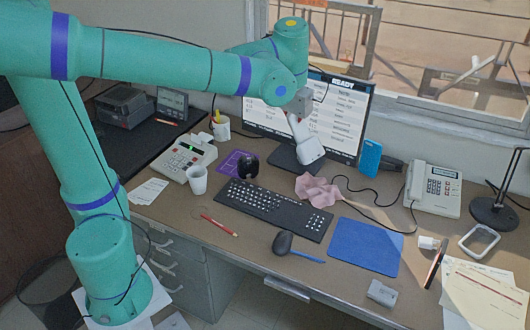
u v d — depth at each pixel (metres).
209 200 1.387
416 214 1.352
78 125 0.916
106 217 1.031
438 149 1.530
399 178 1.513
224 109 1.935
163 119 1.903
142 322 1.208
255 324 1.781
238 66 0.845
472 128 1.444
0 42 0.620
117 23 1.932
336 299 1.083
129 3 1.823
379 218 1.332
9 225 1.686
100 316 1.054
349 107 1.308
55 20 0.664
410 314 1.041
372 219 1.322
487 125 1.419
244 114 1.570
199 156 1.528
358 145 1.364
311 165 1.549
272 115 1.497
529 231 1.298
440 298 1.079
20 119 1.707
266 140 1.710
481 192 1.455
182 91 1.997
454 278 1.136
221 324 1.777
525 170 1.421
